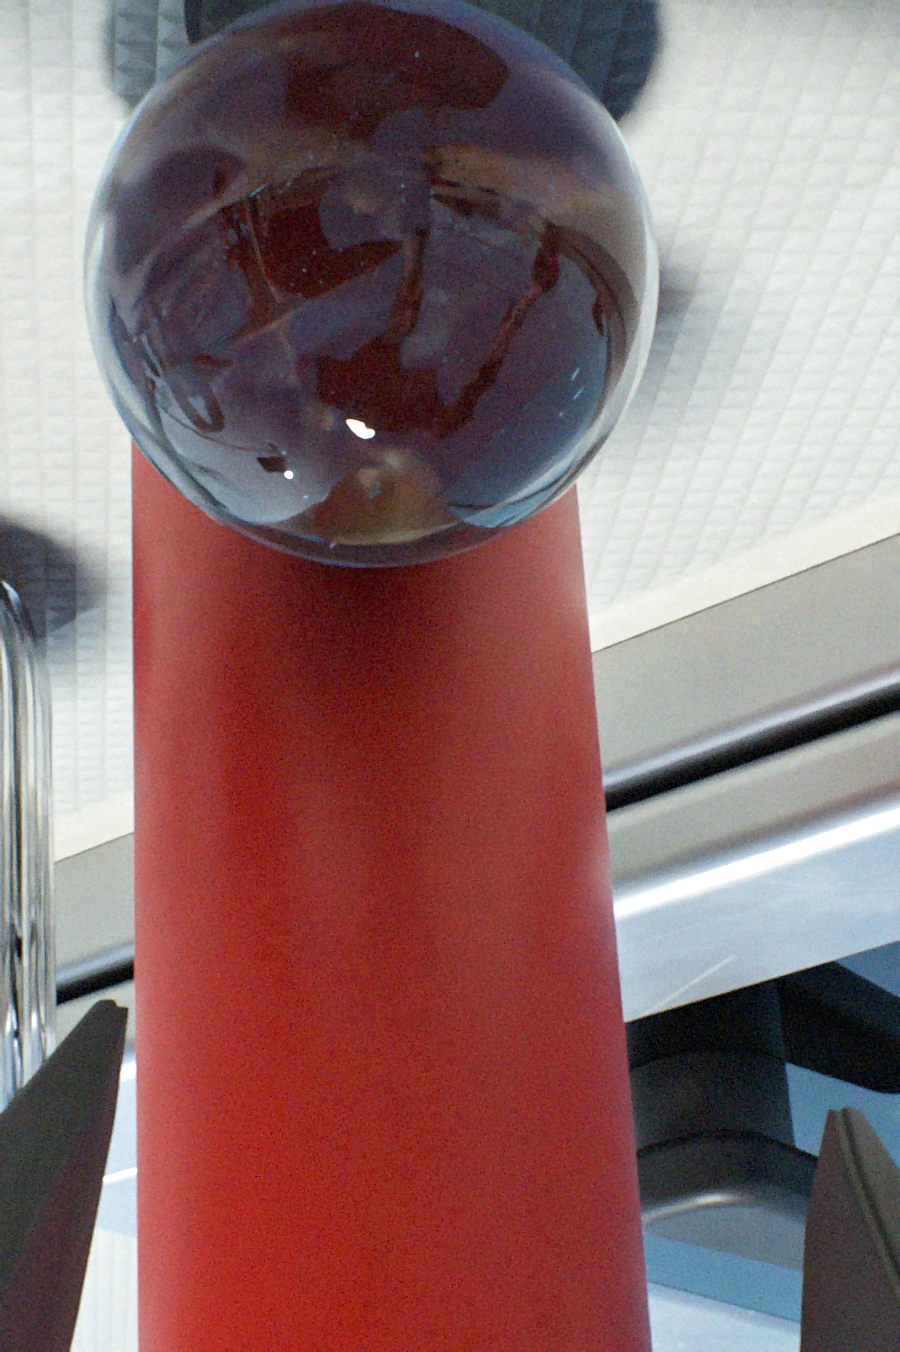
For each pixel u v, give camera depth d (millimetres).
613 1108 298
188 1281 284
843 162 323
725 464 384
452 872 295
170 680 315
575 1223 285
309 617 307
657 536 402
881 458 386
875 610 406
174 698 313
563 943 299
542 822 304
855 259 341
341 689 303
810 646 411
